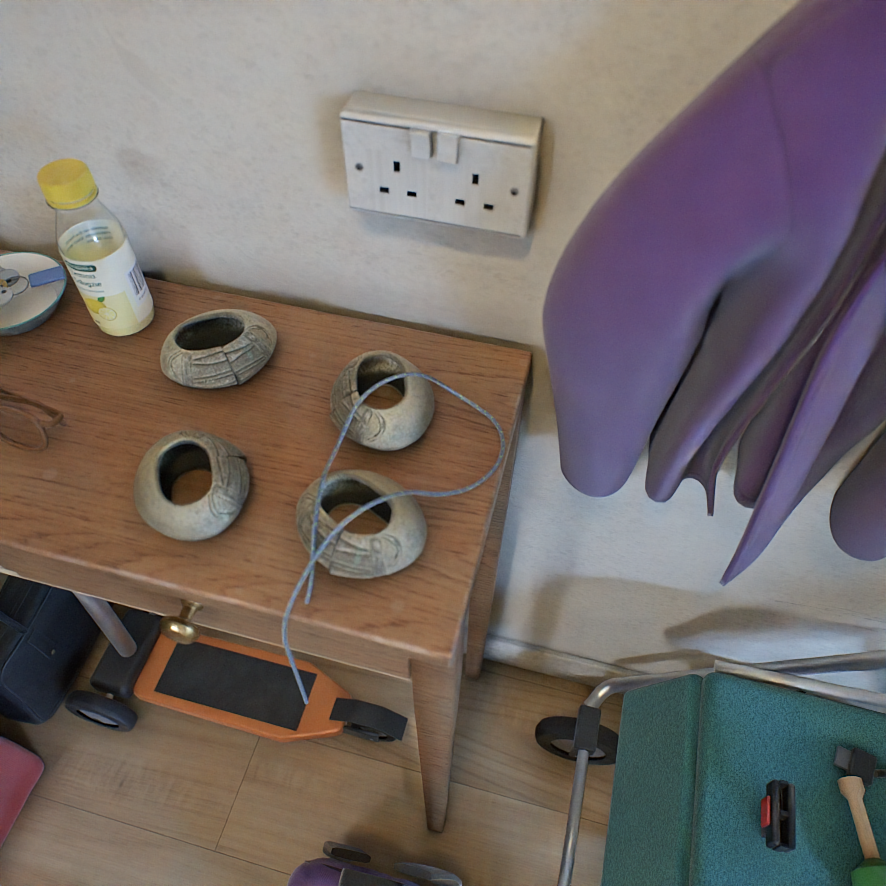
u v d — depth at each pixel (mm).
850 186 386
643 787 861
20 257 765
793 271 439
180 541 598
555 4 493
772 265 447
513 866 1173
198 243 748
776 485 582
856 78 360
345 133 567
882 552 672
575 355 541
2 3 597
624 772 901
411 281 714
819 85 367
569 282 498
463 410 677
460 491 619
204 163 669
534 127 546
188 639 624
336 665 1359
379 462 643
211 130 639
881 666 898
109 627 1178
